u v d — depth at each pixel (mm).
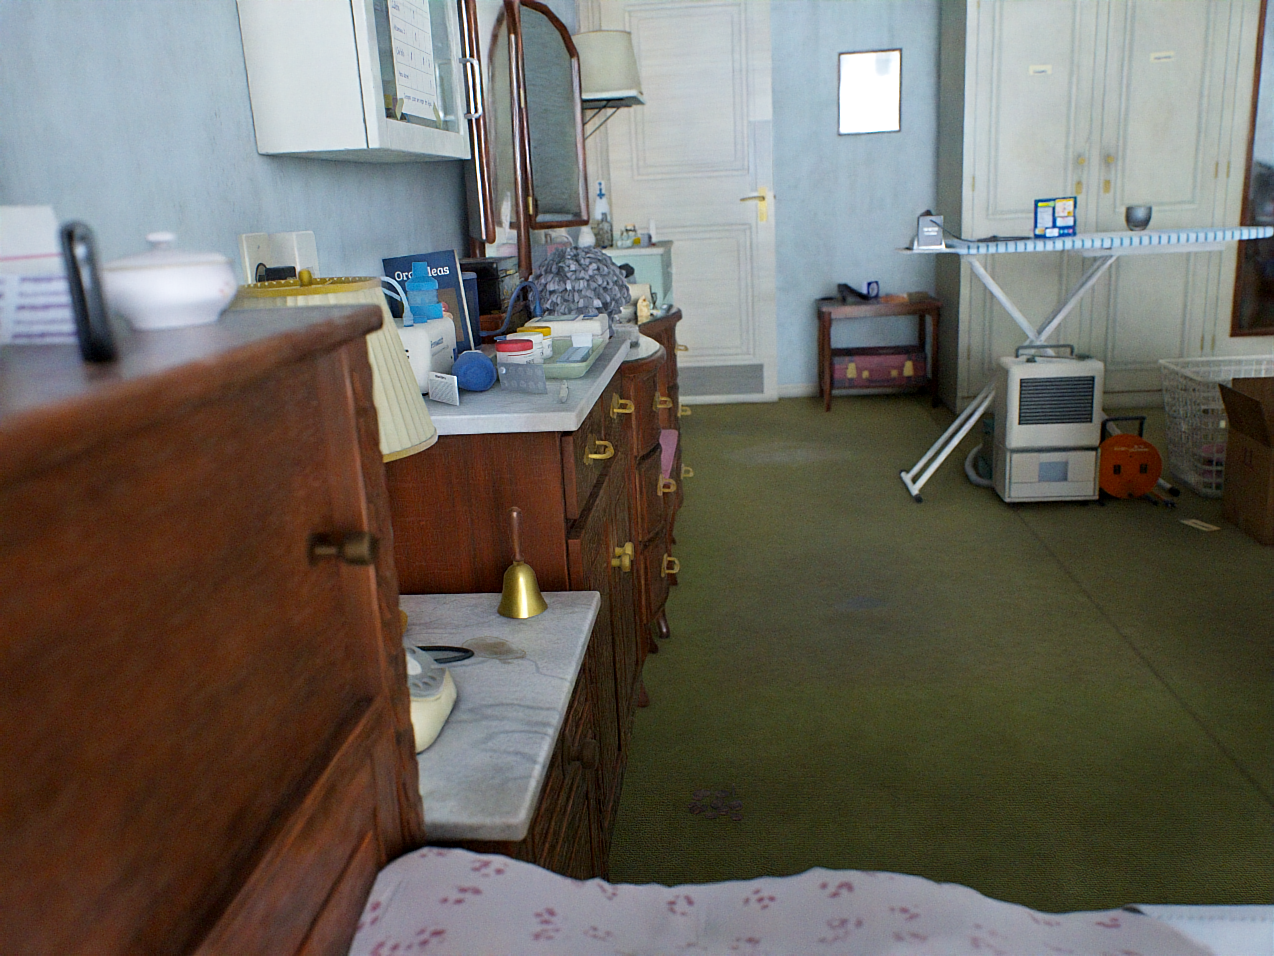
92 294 496
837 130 5363
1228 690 2281
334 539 739
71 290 493
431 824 871
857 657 2524
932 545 3273
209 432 571
